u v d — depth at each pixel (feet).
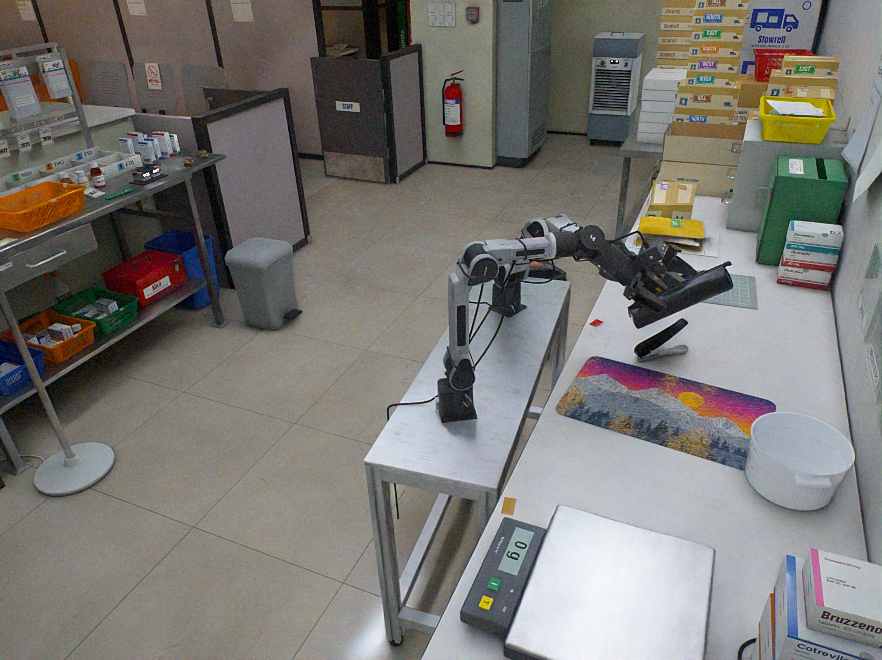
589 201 15.884
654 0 18.431
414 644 6.055
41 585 6.751
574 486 4.342
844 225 6.635
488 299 6.994
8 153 9.254
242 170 11.982
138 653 6.065
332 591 6.576
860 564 2.697
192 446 8.555
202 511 7.565
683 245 7.479
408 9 20.340
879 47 6.642
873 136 6.073
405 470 4.801
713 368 5.455
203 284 10.771
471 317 6.675
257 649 6.061
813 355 5.573
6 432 8.016
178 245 12.066
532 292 7.099
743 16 8.631
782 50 11.398
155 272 11.065
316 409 9.150
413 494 7.690
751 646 3.338
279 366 10.110
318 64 16.598
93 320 9.230
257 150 12.259
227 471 8.128
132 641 6.172
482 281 4.646
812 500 4.023
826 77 8.662
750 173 7.559
